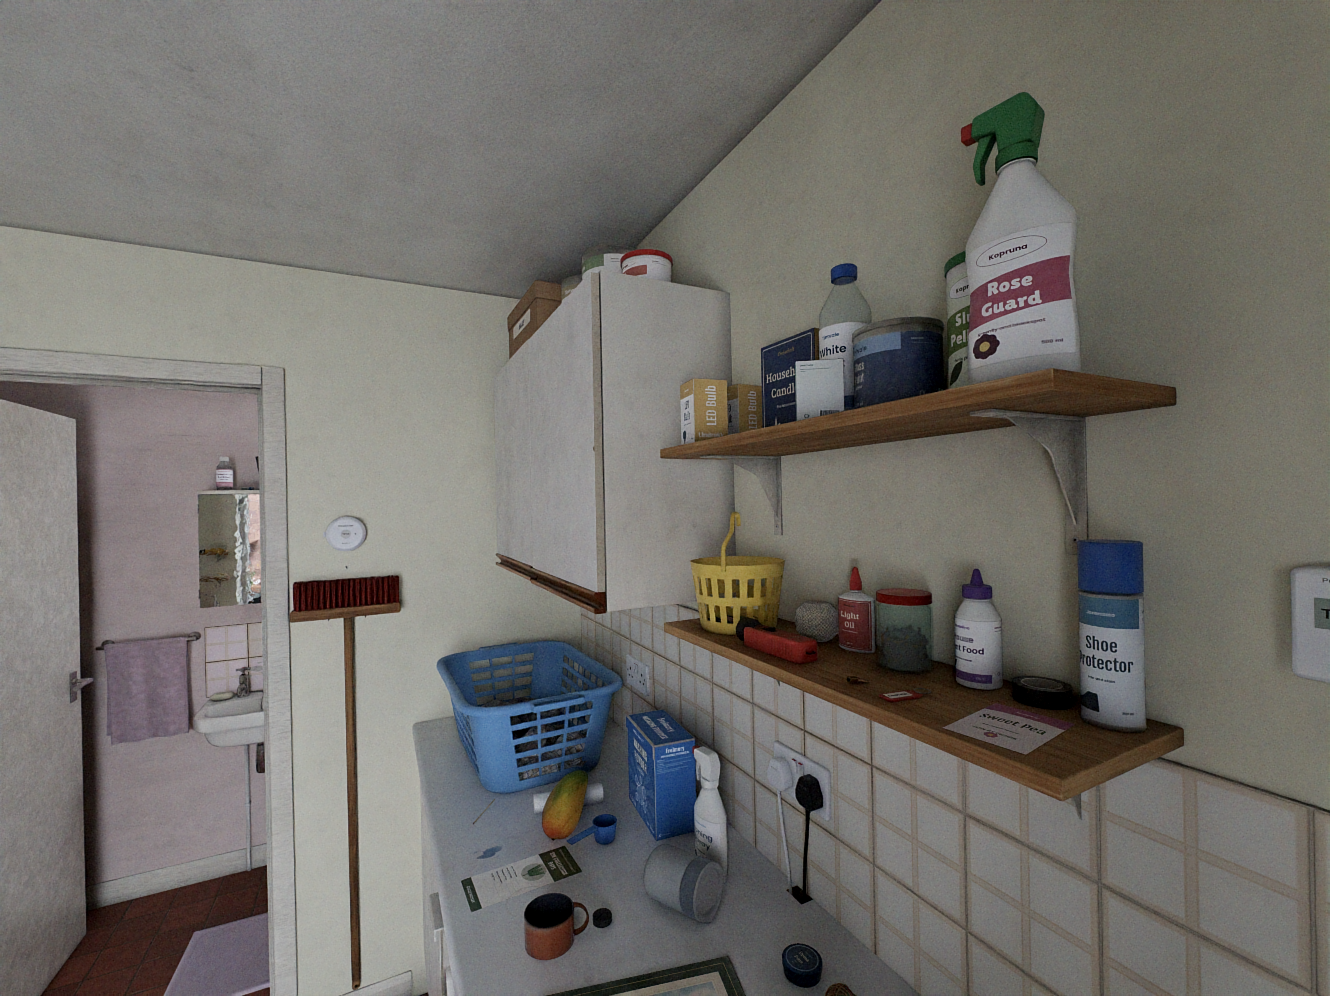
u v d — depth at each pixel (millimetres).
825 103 957
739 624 901
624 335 1108
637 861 1128
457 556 1946
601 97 1040
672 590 1150
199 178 1264
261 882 2464
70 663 2102
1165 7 546
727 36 909
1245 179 498
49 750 1965
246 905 2319
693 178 1308
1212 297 520
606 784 1440
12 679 1787
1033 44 655
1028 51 661
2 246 1449
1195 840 531
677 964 874
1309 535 468
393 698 1850
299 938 1724
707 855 1058
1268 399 488
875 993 815
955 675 718
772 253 1091
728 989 820
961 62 736
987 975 719
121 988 1922
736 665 1213
